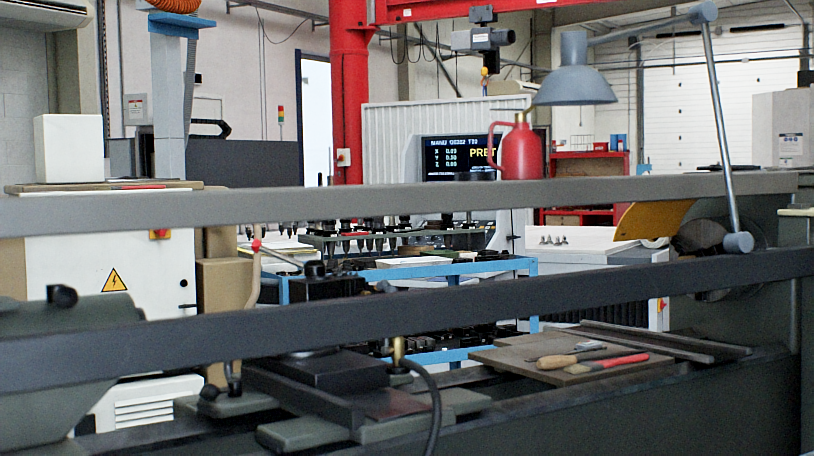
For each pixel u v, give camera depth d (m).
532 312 1.481
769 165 12.944
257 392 1.666
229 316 1.185
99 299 1.354
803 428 2.137
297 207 1.368
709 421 1.979
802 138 12.522
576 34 1.621
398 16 9.952
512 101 9.243
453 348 3.602
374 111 9.999
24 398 1.260
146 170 6.951
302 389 1.538
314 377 1.549
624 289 1.601
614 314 5.405
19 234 1.149
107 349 1.097
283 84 10.890
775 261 1.847
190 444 1.558
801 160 12.551
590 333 2.202
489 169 5.207
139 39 8.857
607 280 1.576
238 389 1.627
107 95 8.513
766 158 13.014
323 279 1.737
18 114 7.964
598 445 1.788
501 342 2.122
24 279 2.453
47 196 1.197
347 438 1.435
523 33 18.236
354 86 10.106
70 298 1.253
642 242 5.833
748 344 2.224
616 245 5.714
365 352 3.321
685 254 2.160
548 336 2.178
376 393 1.590
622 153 13.107
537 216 14.230
